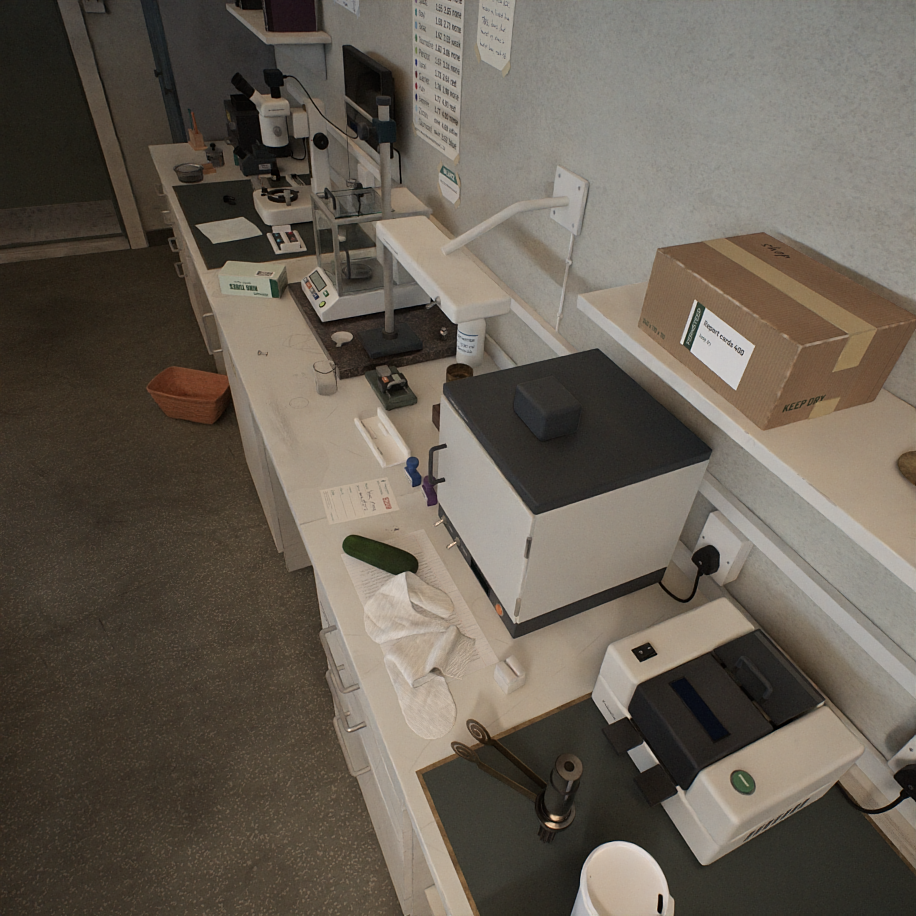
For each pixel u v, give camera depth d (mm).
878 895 858
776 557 1011
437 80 1666
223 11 2867
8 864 1583
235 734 1837
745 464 1050
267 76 2080
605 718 1002
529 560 970
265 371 1652
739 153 917
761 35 846
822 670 1015
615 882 707
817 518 951
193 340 3312
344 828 1674
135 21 3399
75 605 2121
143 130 3694
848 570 927
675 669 914
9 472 2550
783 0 809
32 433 2724
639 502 1005
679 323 812
